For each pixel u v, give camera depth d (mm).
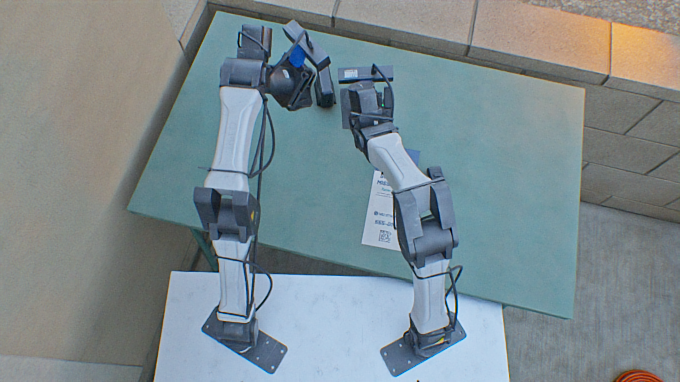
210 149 1165
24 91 777
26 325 917
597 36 1299
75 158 949
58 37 824
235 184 730
